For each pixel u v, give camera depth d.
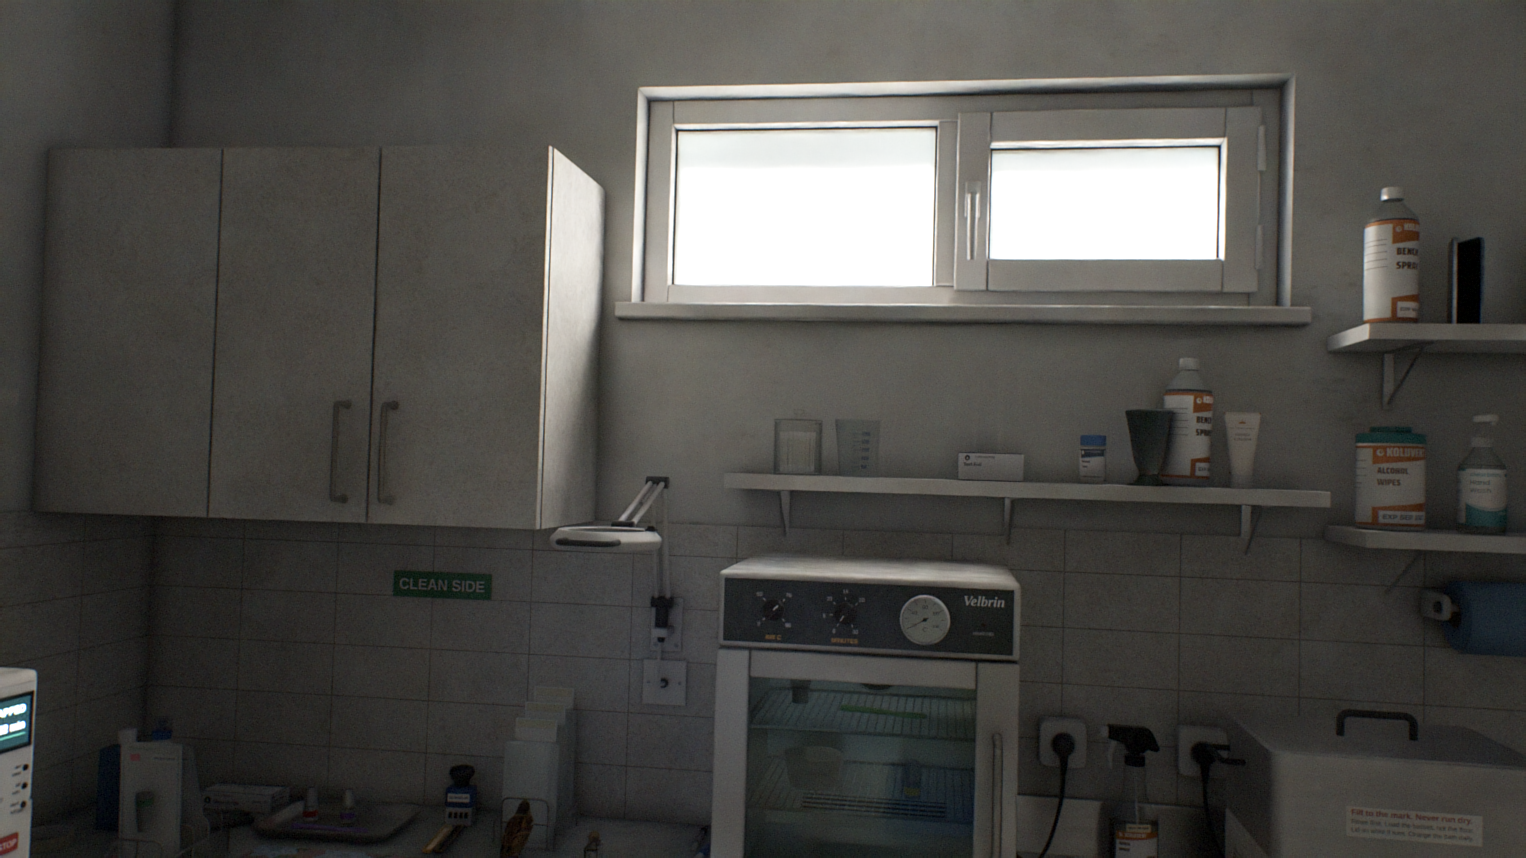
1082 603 2.092
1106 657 2.083
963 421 2.141
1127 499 1.938
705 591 2.194
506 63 2.296
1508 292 2.014
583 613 2.227
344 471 1.973
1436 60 2.044
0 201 1.975
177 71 2.399
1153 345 2.096
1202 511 2.074
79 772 2.178
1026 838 2.081
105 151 2.059
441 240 1.962
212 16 2.392
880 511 2.158
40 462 2.056
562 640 2.231
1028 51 2.147
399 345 1.966
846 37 2.198
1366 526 1.909
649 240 2.318
